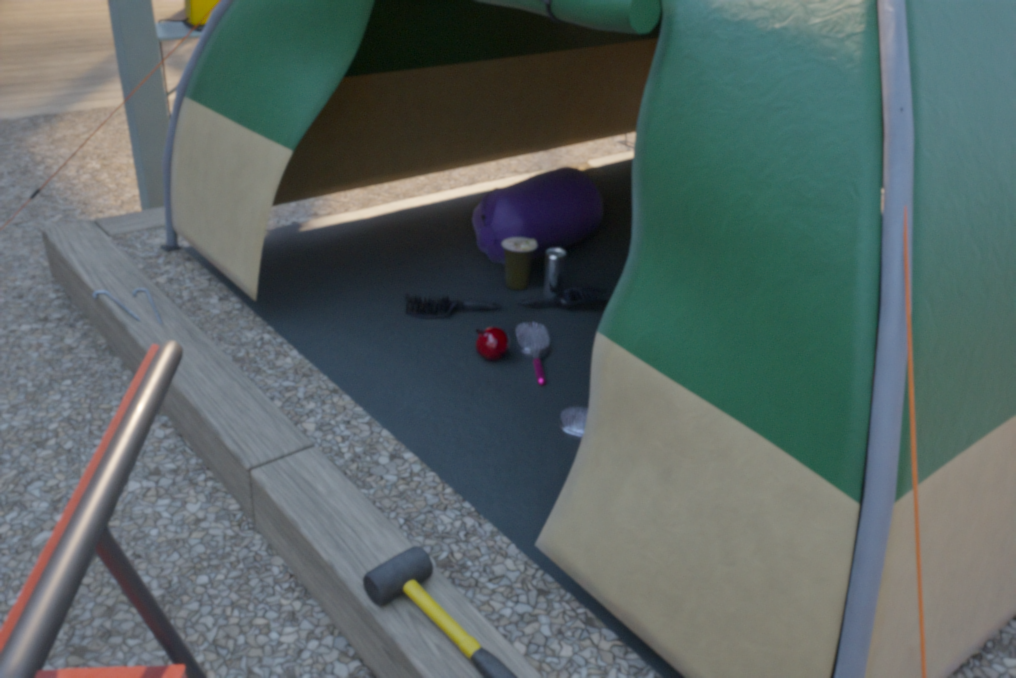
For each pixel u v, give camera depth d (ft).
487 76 9.538
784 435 3.628
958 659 4.228
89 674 3.009
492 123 9.985
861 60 3.680
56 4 19.988
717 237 3.983
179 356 2.516
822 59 3.790
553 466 5.755
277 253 8.331
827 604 3.454
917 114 3.562
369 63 8.518
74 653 4.870
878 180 3.457
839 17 3.830
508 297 7.795
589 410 4.631
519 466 5.730
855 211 3.489
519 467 5.722
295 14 6.697
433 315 7.371
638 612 4.276
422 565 4.689
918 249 3.414
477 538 5.150
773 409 3.677
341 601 4.896
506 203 8.007
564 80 10.292
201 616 5.127
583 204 8.462
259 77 6.916
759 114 3.906
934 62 3.734
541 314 7.543
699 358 4.006
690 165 4.126
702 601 3.956
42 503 5.886
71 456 6.319
